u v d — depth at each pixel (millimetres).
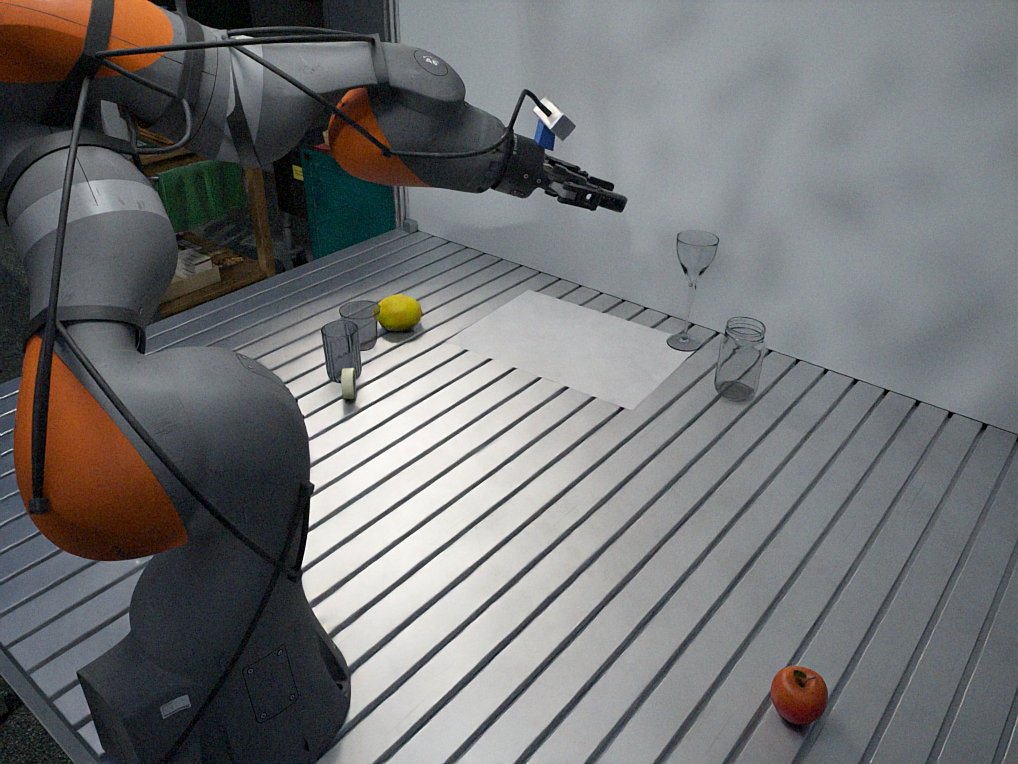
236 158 900
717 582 1104
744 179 1539
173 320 1723
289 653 833
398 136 937
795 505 1254
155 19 795
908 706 938
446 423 1414
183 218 2467
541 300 1823
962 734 906
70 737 1405
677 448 1361
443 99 925
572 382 1532
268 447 719
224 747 829
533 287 1880
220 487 692
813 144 1432
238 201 2609
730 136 1523
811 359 1599
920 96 1294
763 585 1100
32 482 639
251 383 722
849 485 1283
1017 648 1010
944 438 1394
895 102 1321
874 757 882
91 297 696
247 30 858
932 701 943
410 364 1581
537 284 1894
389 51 911
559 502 1241
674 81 1549
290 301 1804
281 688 831
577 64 1667
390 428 1400
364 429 1396
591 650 1005
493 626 1035
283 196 2918
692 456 1343
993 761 890
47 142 742
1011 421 1403
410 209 2155
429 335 1680
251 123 862
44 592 1079
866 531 1193
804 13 1354
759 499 1252
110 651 809
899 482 1290
